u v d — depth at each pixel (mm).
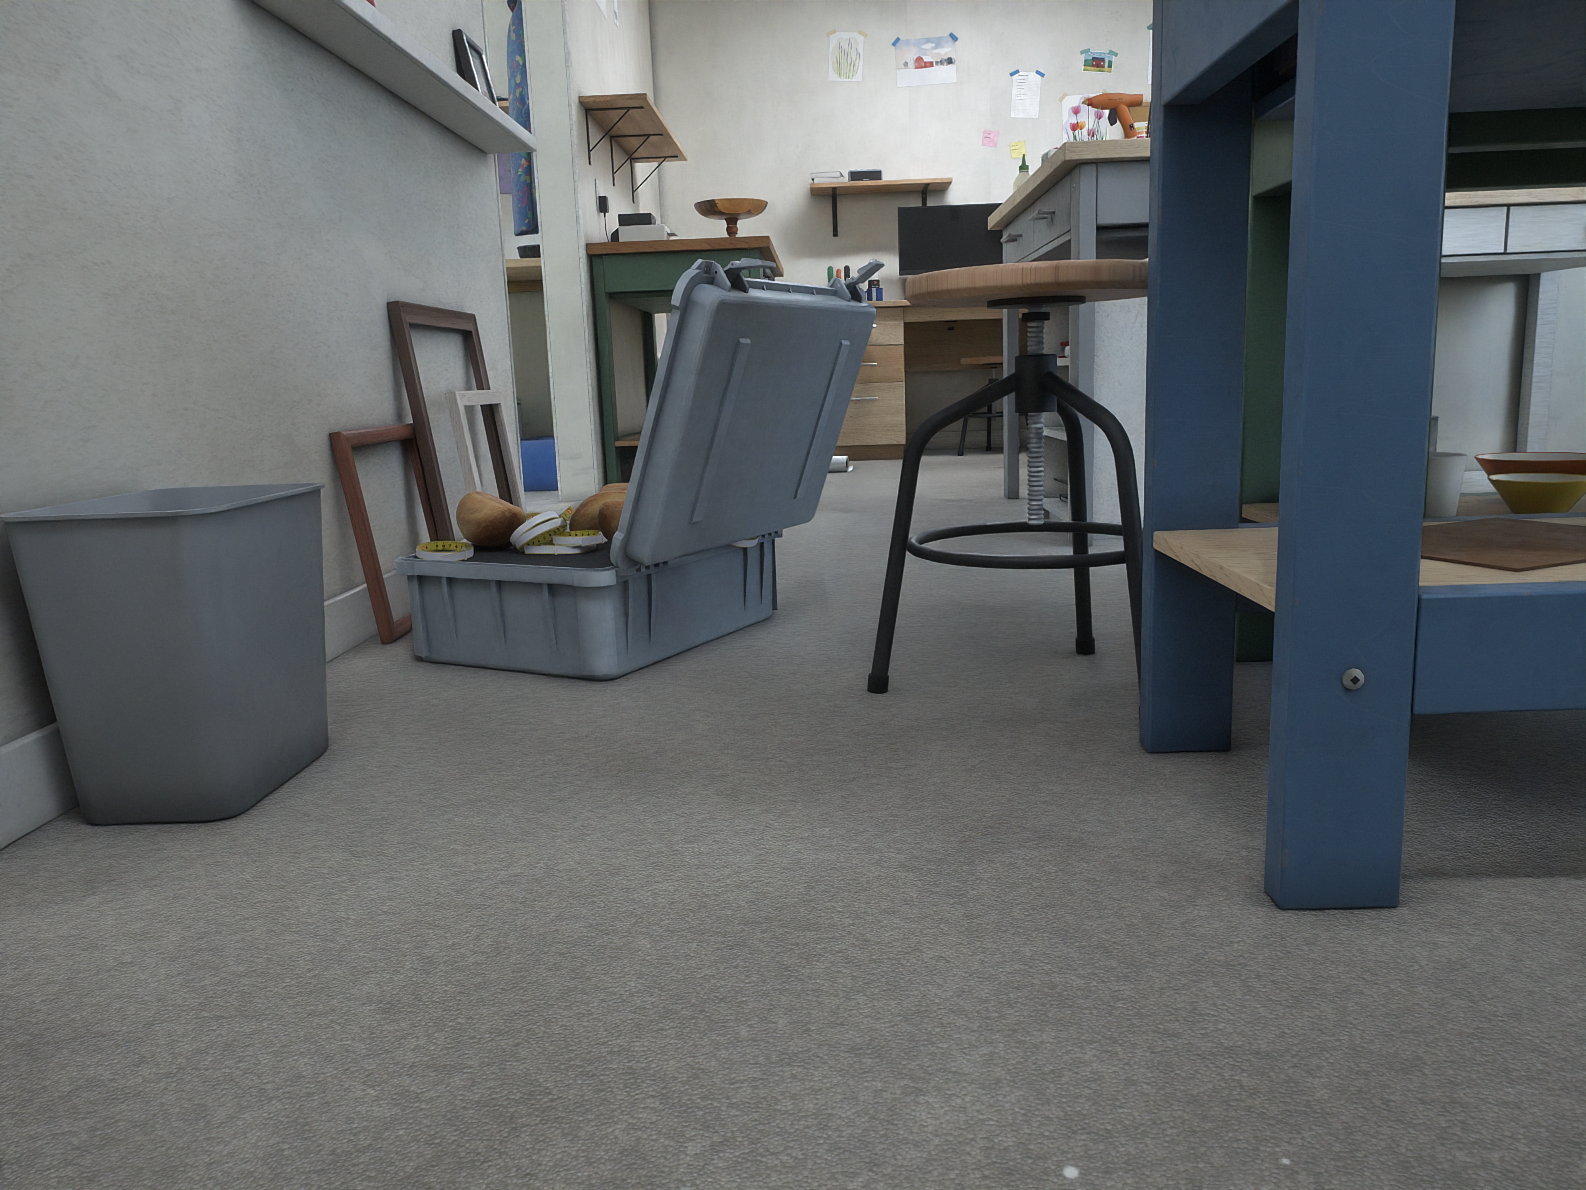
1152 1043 715
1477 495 1555
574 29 4041
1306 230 791
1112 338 2694
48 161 1211
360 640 1936
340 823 1132
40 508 1145
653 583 1682
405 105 2259
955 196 5974
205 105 1524
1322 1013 740
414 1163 629
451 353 2488
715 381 1506
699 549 1658
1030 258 3163
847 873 975
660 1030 749
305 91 1821
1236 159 1129
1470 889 903
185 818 1142
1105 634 1803
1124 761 1223
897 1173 607
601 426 4297
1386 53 764
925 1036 731
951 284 1324
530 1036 748
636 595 1661
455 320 2459
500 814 1139
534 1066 715
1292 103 1047
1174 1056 700
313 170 1841
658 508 1524
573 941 874
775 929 881
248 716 1165
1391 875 870
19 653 1145
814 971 816
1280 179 1394
